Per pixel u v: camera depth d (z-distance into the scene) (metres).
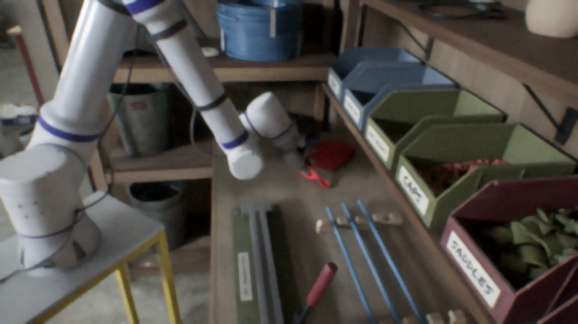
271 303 0.825
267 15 1.440
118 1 0.899
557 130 0.637
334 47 1.945
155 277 2.023
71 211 0.959
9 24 5.574
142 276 1.980
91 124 1.047
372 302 0.887
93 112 1.034
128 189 1.908
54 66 1.735
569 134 0.635
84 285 0.964
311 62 1.545
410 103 0.875
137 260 1.991
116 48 0.965
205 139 1.898
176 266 1.991
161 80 1.465
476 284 0.512
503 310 0.466
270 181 1.295
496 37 0.504
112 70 0.999
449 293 0.922
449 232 0.572
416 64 1.063
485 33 0.523
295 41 1.574
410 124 0.907
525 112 0.725
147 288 1.960
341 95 1.076
